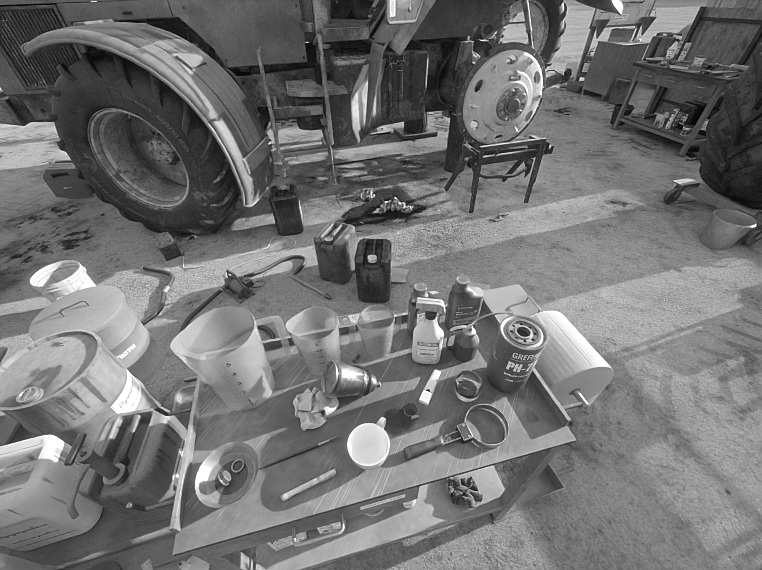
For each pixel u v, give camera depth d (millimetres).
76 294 1830
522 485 1127
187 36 3043
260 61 2546
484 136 3136
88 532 1315
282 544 1189
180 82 2136
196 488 794
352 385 926
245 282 2463
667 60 4568
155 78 2242
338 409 972
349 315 2225
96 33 2015
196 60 2320
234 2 2756
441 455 869
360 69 2856
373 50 2666
